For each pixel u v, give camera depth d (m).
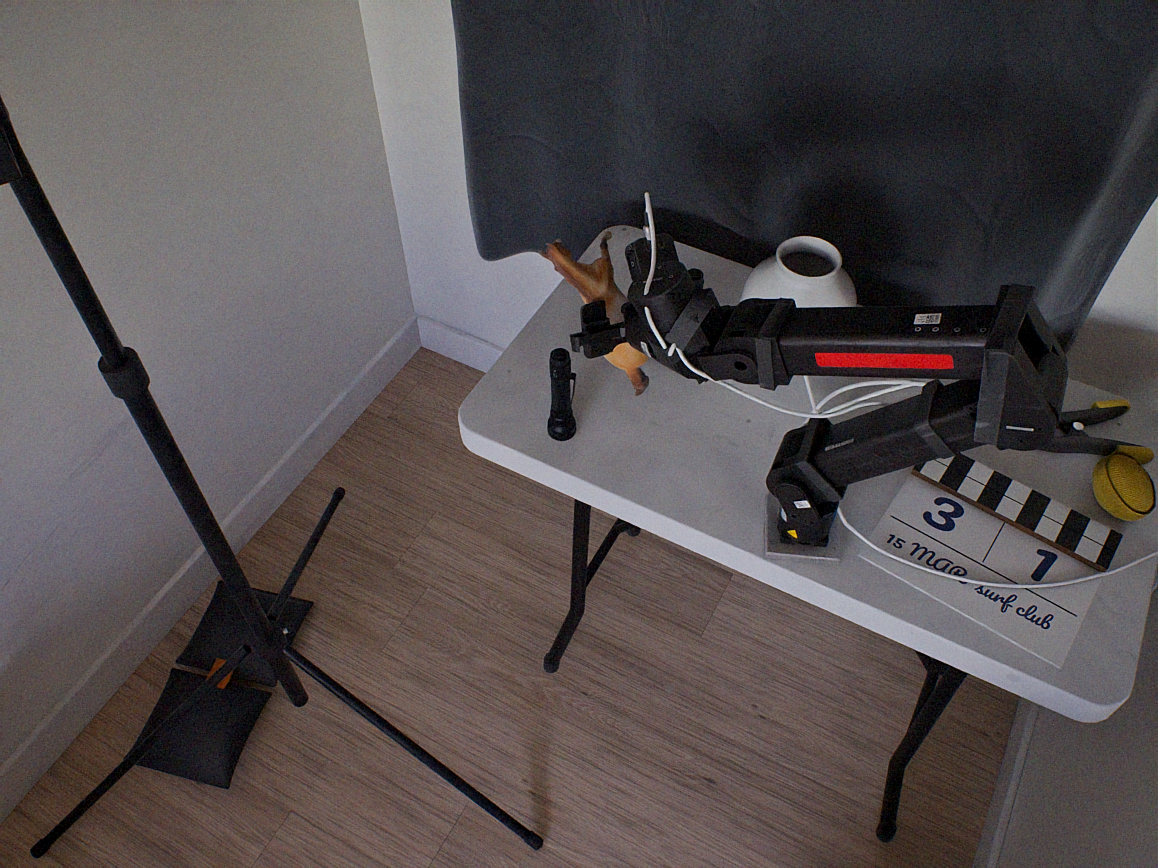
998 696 1.771
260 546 1.980
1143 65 1.014
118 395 1.049
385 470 2.100
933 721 1.359
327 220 1.845
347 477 2.088
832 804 1.652
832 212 1.410
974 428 0.878
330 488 2.070
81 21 1.228
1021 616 1.069
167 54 1.369
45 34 1.191
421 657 1.826
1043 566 1.109
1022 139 1.168
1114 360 1.452
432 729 1.738
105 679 1.739
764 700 1.770
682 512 1.163
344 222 1.896
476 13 1.372
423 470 2.099
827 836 1.618
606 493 1.184
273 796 1.662
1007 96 1.166
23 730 1.618
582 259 1.446
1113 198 1.205
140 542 1.711
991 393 0.819
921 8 1.152
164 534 1.762
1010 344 0.787
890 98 1.250
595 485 1.188
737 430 1.241
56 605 1.581
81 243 1.360
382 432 2.166
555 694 1.779
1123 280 1.356
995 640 1.055
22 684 1.577
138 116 1.365
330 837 1.620
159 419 1.107
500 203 1.627
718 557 1.161
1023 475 1.195
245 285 1.706
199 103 1.456
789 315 0.922
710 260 1.444
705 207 1.513
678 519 1.156
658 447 1.224
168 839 1.616
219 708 1.688
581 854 1.602
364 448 2.138
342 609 1.889
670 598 1.903
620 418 1.254
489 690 1.784
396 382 2.259
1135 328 1.398
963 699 1.768
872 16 1.183
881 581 1.102
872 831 1.623
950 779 1.677
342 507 2.040
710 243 1.558
